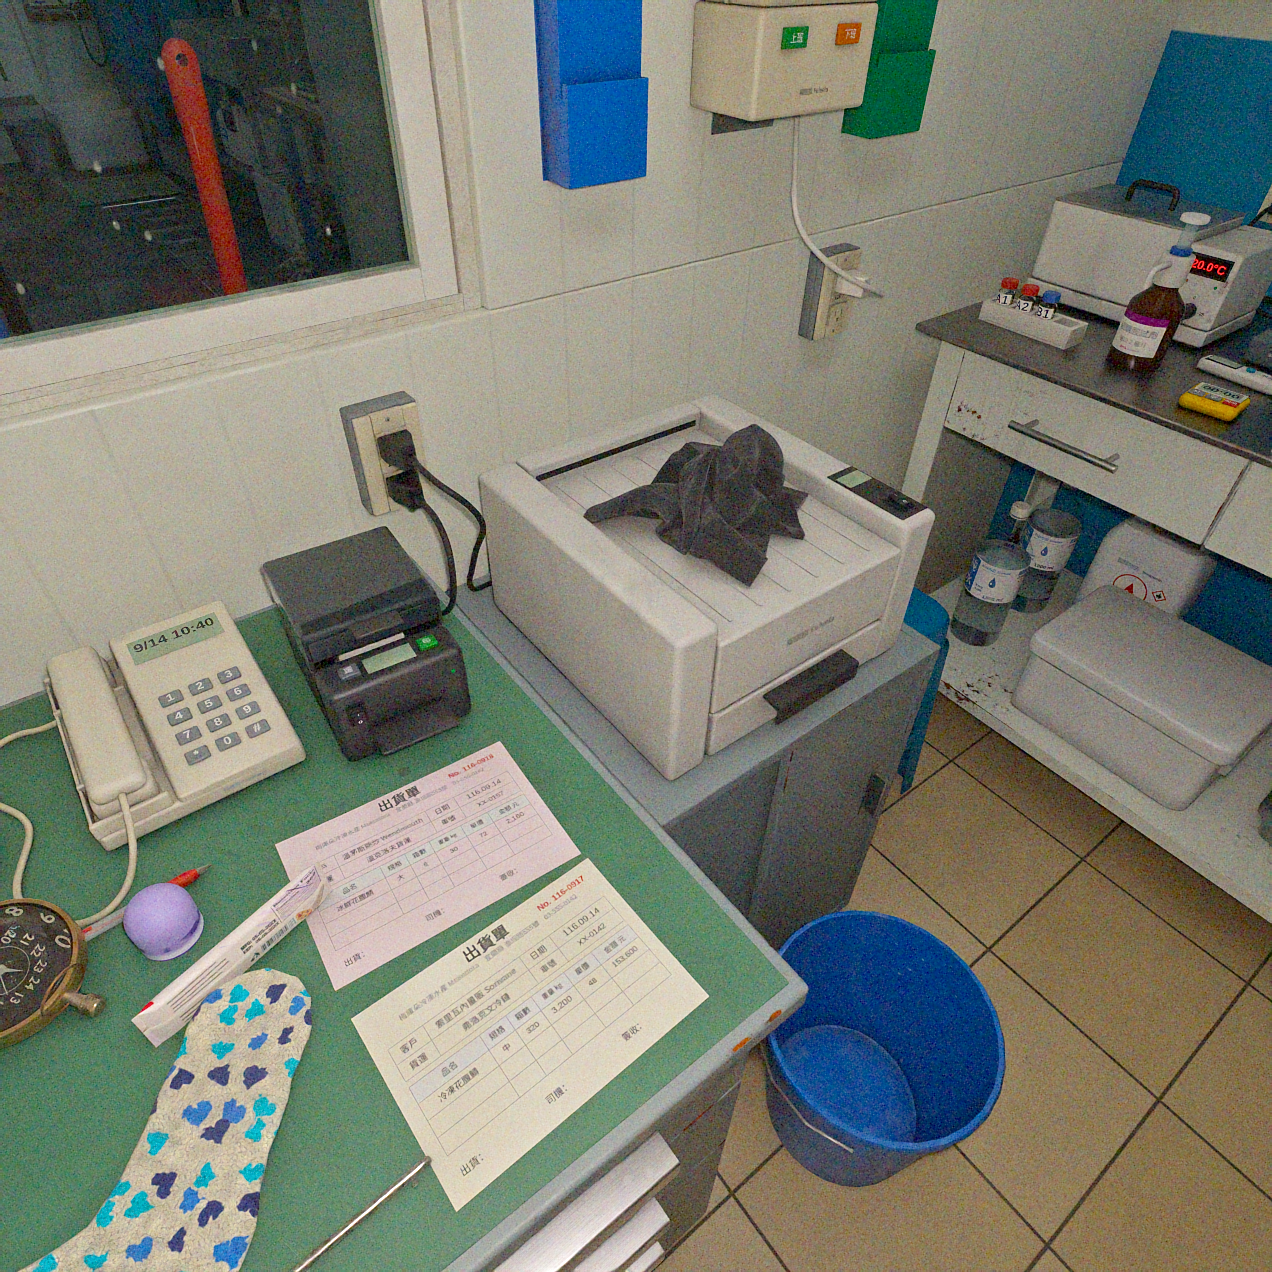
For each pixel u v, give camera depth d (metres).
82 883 0.657
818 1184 1.145
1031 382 1.218
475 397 0.948
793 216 1.095
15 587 0.758
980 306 1.360
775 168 1.033
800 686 0.854
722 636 0.755
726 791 0.852
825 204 1.119
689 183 0.967
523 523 0.866
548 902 0.649
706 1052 0.569
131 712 0.752
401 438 0.851
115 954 0.613
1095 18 1.251
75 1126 0.526
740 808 0.966
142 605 0.841
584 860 0.677
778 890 1.149
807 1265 1.076
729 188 1.006
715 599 0.795
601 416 1.080
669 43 0.859
